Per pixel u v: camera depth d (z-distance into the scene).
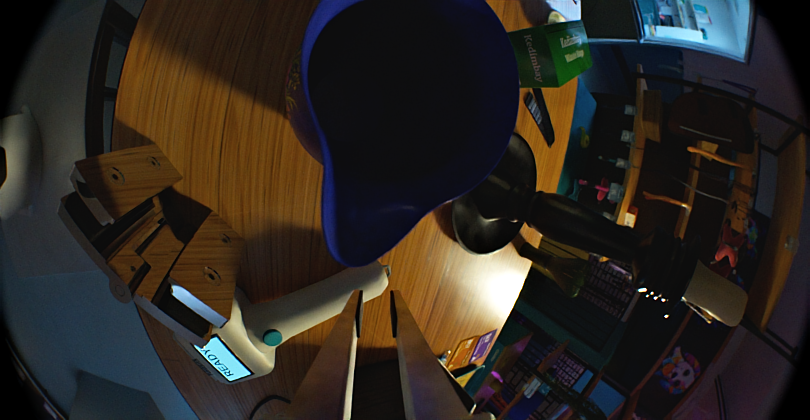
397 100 0.175
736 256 0.295
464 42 0.096
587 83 1.967
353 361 0.098
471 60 0.103
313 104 0.155
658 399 1.505
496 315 0.413
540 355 3.226
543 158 0.319
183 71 0.097
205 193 0.138
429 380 0.068
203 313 0.080
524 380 1.776
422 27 0.107
